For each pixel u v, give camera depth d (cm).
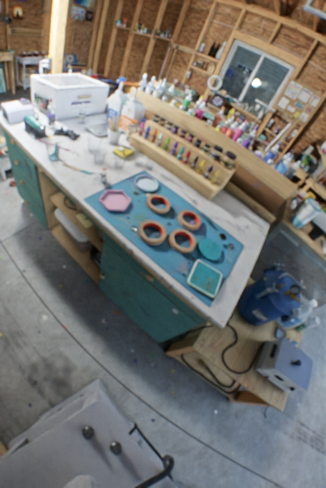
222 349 88.1
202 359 118.3
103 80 312.8
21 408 74.0
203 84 324.5
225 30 242.1
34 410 76.1
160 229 72.0
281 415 109.7
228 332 95.0
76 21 308.5
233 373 81.3
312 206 89.0
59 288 127.5
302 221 97.1
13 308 106.9
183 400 105.4
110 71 417.7
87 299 130.0
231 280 68.9
